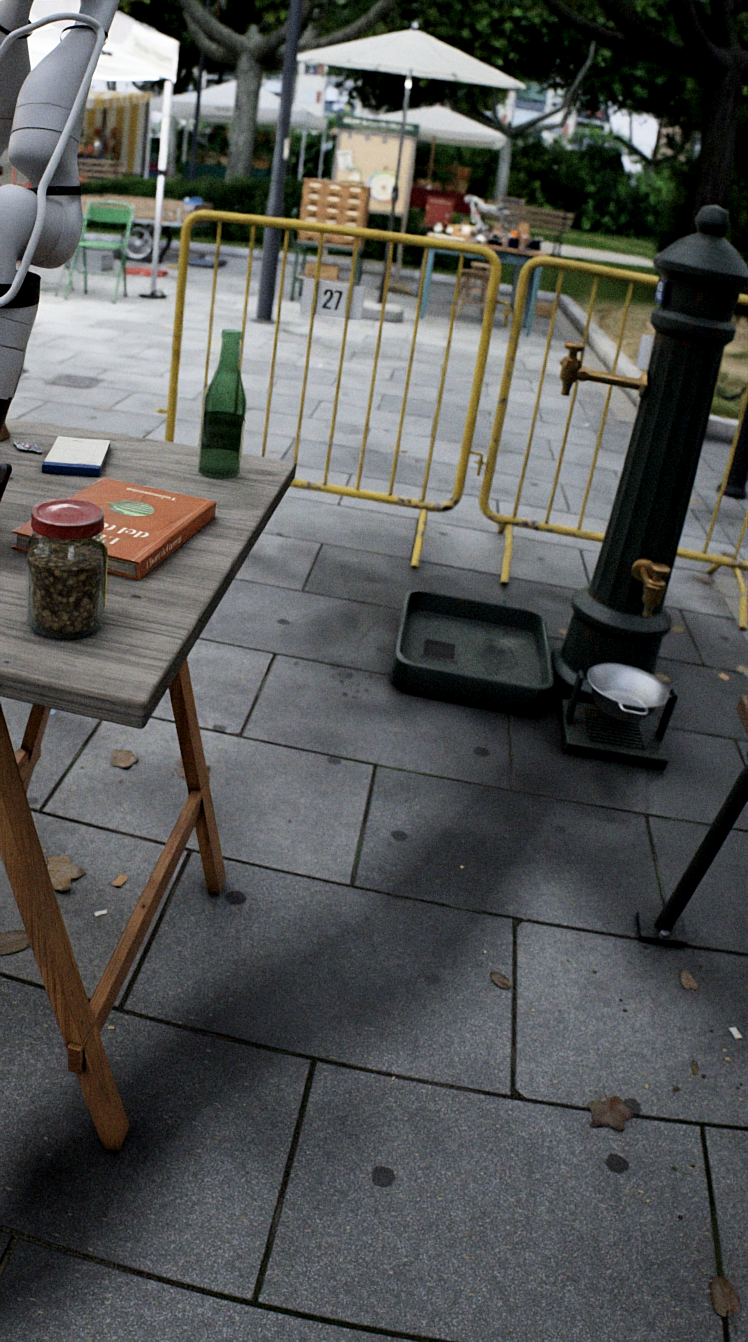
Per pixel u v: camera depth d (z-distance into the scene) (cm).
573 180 3149.3
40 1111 116.7
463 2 2396.4
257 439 418.5
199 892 160.6
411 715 219.9
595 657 225.1
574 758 207.6
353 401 503.1
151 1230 101.8
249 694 222.7
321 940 152.0
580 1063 129.2
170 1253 99.1
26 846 95.1
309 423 452.0
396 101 4199.1
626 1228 102.7
